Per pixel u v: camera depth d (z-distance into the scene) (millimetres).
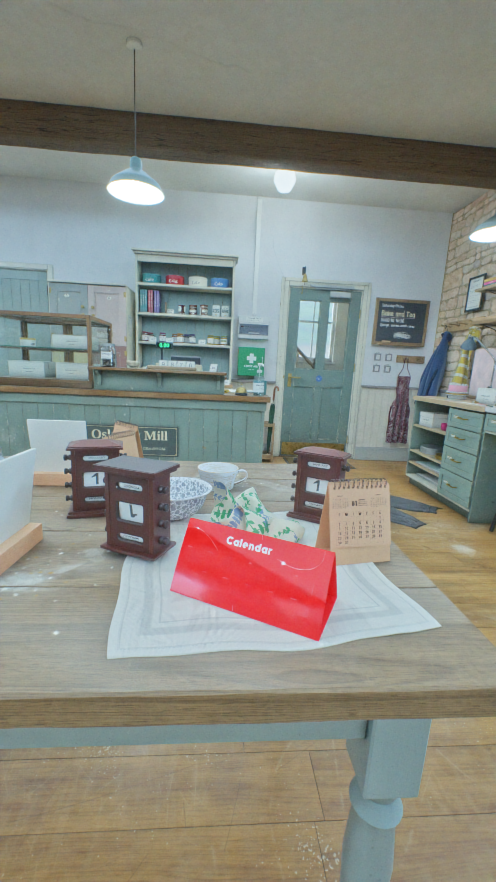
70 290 3813
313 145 3028
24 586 527
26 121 2858
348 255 4439
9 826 920
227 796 1007
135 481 581
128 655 410
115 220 4192
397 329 4646
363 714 389
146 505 582
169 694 369
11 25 2189
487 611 1858
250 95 2662
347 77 2455
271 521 696
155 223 4226
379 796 493
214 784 1034
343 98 2647
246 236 4320
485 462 2873
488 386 3300
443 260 4526
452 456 3180
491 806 1014
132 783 1027
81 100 2799
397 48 2217
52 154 3567
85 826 928
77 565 585
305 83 2525
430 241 4471
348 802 1007
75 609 483
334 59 2318
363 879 531
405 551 2443
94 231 4200
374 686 387
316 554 474
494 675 409
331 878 855
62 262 4242
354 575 593
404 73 2400
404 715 393
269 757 1113
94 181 4070
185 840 910
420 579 593
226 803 991
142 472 557
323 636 454
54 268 4249
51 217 4142
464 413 3033
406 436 4824
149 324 4358
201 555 527
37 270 4241
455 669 414
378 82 2485
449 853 910
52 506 810
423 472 3977
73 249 4223
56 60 2432
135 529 598
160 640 434
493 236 2968
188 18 2090
